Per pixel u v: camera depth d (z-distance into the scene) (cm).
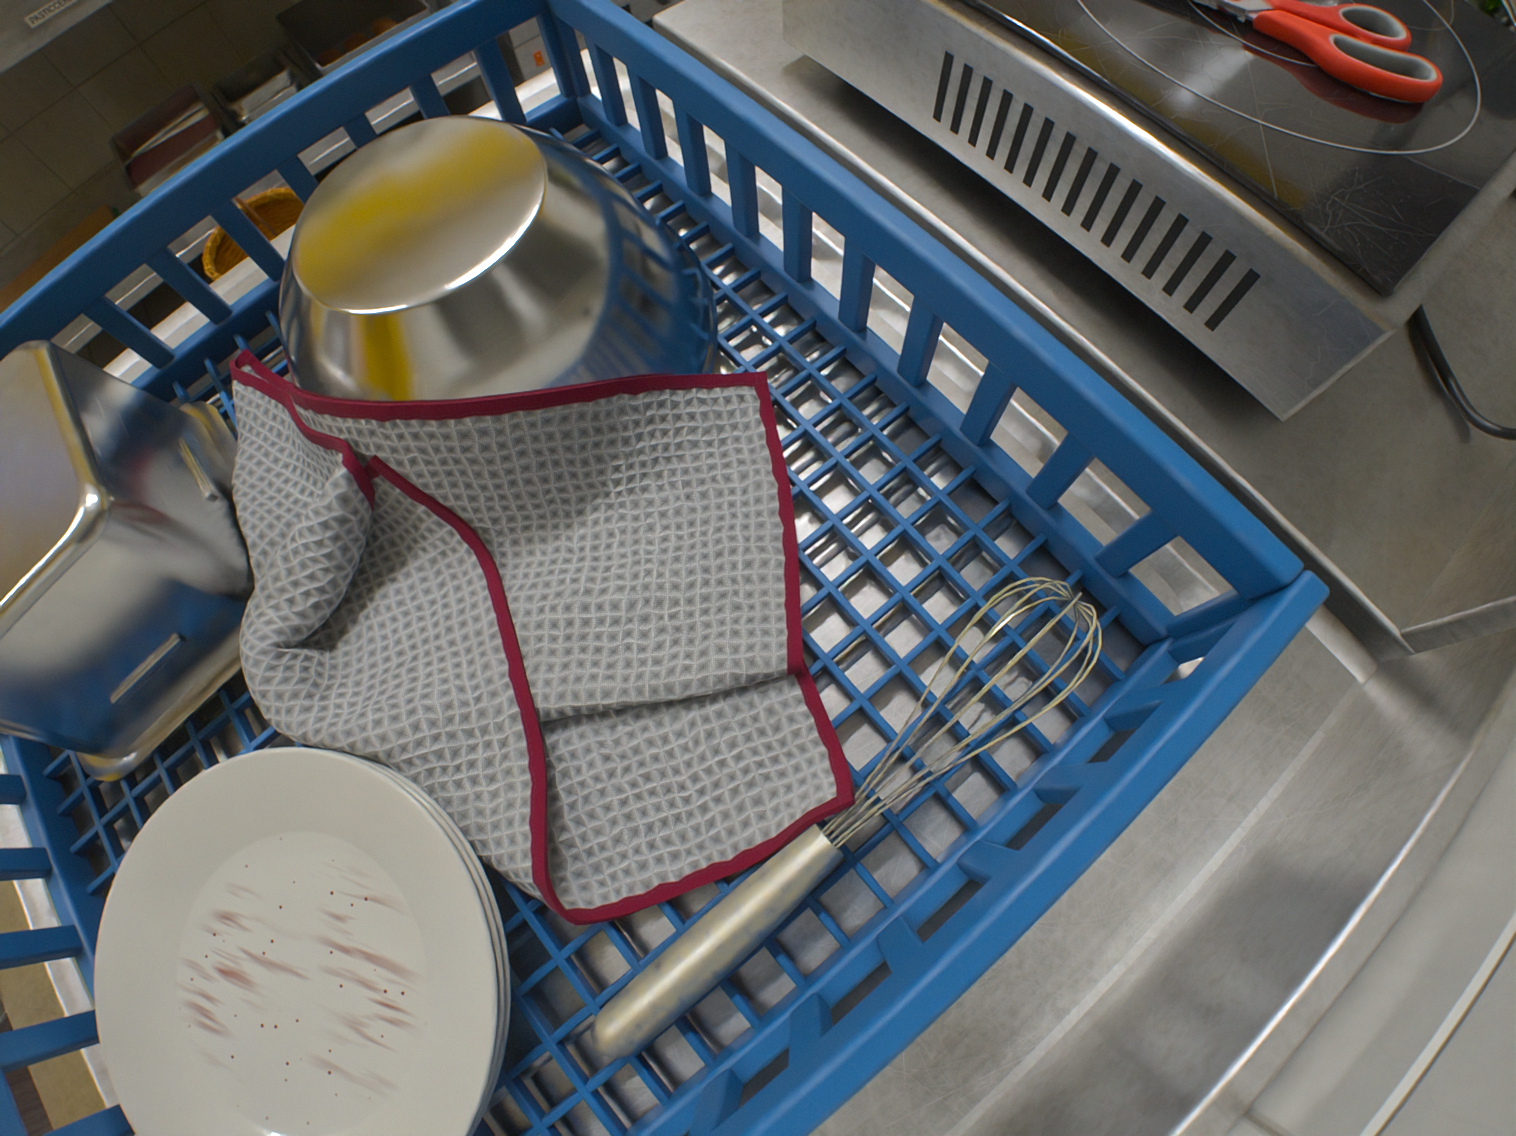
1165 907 25.5
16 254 133.0
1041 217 34.2
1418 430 32.1
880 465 32.6
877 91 37.0
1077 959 25.0
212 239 125.1
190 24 132.0
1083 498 31.8
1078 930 25.4
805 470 32.6
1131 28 28.5
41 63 115.0
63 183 135.6
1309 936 18.4
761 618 28.0
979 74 30.9
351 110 30.4
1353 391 32.8
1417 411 32.4
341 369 24.4
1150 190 28.2
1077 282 35.1
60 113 124.6
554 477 28.6
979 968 16.7
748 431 31.3
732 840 25.9
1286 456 31.6
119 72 128.1
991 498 31.9
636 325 28.2
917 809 27.6
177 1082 21.1
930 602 30.4
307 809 24.5
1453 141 26.4
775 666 27.0
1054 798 23.9
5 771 28.3
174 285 30.4
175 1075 21.2
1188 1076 17.5
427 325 23.5
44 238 133.9
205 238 130.0
